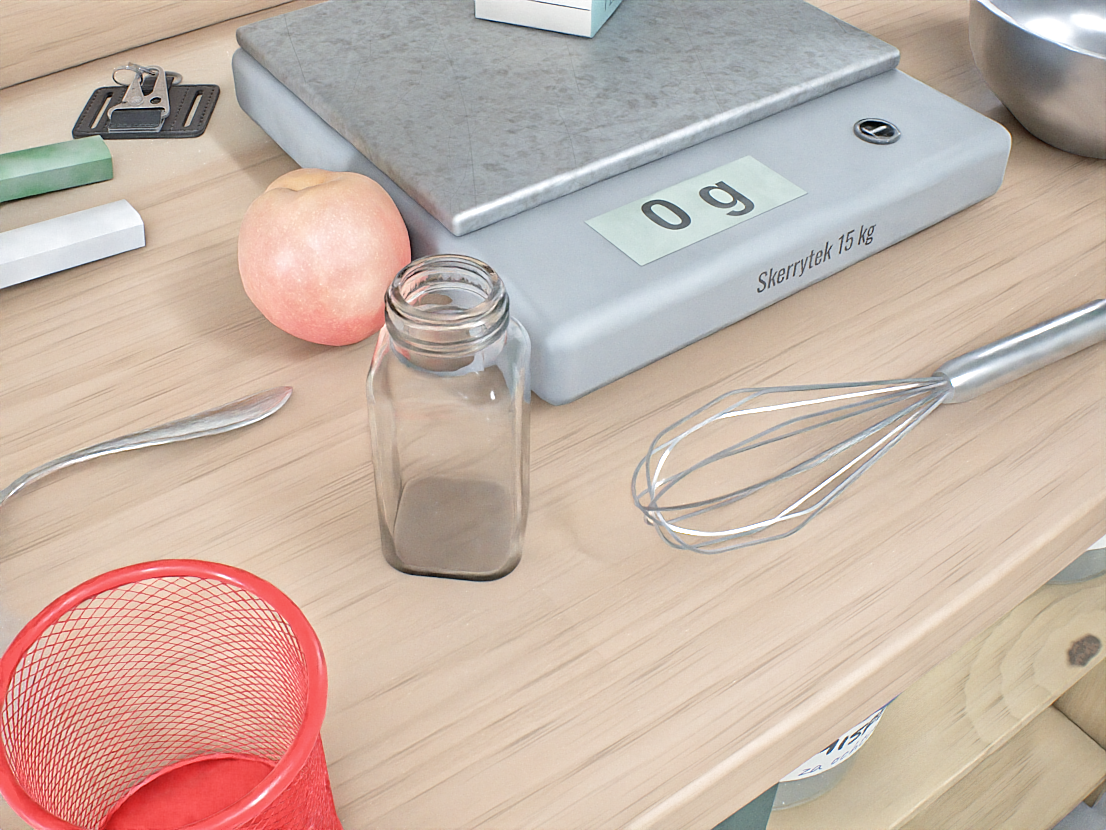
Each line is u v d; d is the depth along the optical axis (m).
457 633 0.445
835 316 0.582
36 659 0.436
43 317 0.593
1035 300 0.589
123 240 0.625
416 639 0.443
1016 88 0.663
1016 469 0.501
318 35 0.685
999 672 0.911
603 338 0.509
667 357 0.562
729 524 0.483
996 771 1.253
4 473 0.511
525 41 0.673
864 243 0.586
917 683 0.907
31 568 0.470
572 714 0.417
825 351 0.563
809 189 0.576
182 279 0.615
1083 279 0.601
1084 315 0.546
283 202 0.528
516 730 0.413
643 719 0.415
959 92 0.753
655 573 0.465
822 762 0.787
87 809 0.389
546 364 0.507
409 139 0.594
